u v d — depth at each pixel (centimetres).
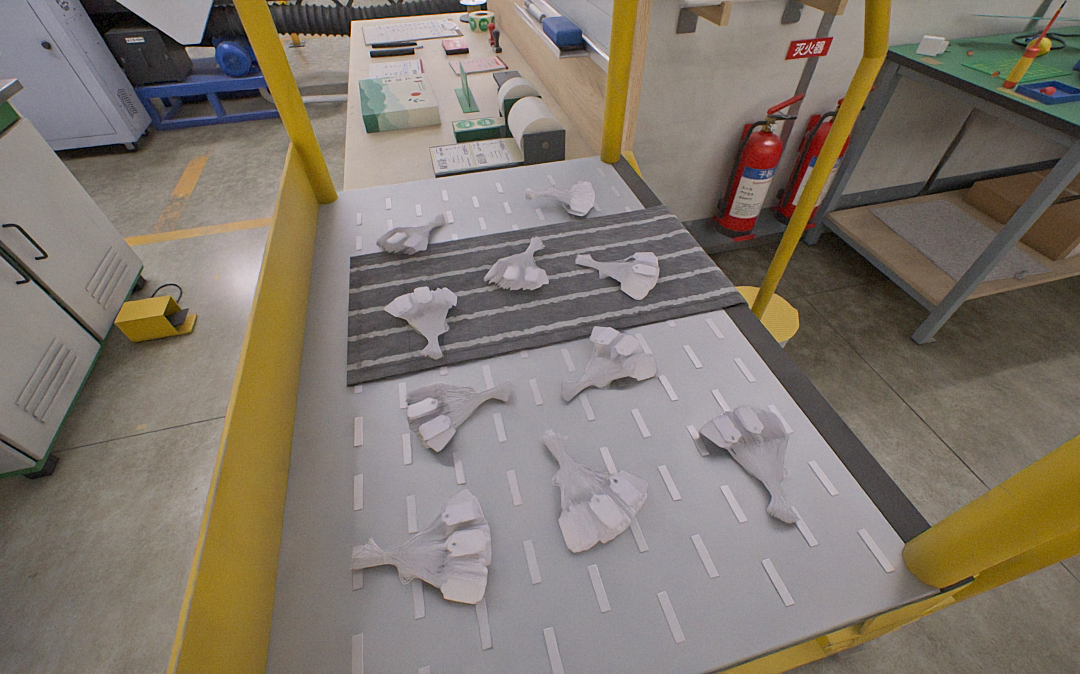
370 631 26.4
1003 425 149.5
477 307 44.2
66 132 269.5
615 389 37.9
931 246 184.4
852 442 34.3
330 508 31.3
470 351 40.4
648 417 36.0
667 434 35.0
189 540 127.4
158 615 115.1
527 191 56.5
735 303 44.1
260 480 28.8
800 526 30.1
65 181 163.8
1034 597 115.8
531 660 25.4
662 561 28.8
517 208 56.5
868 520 30.4
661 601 27.3
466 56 139.9
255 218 236.1
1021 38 166.2
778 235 215.3
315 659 25.6
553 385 38.2
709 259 48.6
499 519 30.7
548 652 25.6
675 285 46.1
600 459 33.6
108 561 123.8
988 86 135.2
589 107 93.9
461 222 54.6
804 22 148.4
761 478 32.1
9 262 132.9
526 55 134.0
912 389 159.5
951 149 205.0
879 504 31.1
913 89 177.6
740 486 32.1
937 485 136.0
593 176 61.7
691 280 46.6
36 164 153.0
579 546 28.9
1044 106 125.0
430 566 27.9
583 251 50.0
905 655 107.9
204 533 22.4
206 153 286.0
